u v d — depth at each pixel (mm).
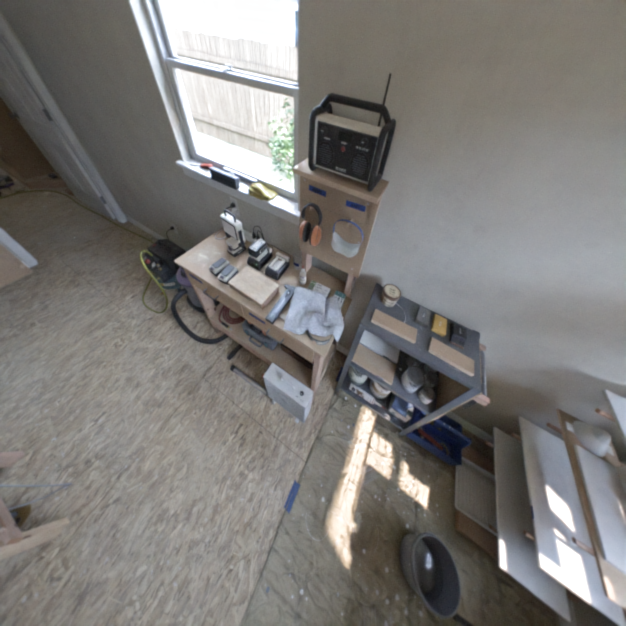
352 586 1122
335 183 837
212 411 1571
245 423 1542
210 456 1407
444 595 1045
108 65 1395
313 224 1100
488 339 1114
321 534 1230
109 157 2138
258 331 1646
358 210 925
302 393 1319
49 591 1031
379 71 733
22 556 1088
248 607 1052
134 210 2604
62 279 2193
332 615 1060
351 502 1327
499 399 1314
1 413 1450
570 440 954
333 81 817
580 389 1014
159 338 1888
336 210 982
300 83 879
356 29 703
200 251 1449
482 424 1536
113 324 1932
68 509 1203
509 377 1183
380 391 1541
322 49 779
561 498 1000
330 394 1721
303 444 1494
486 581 1175
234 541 1184
